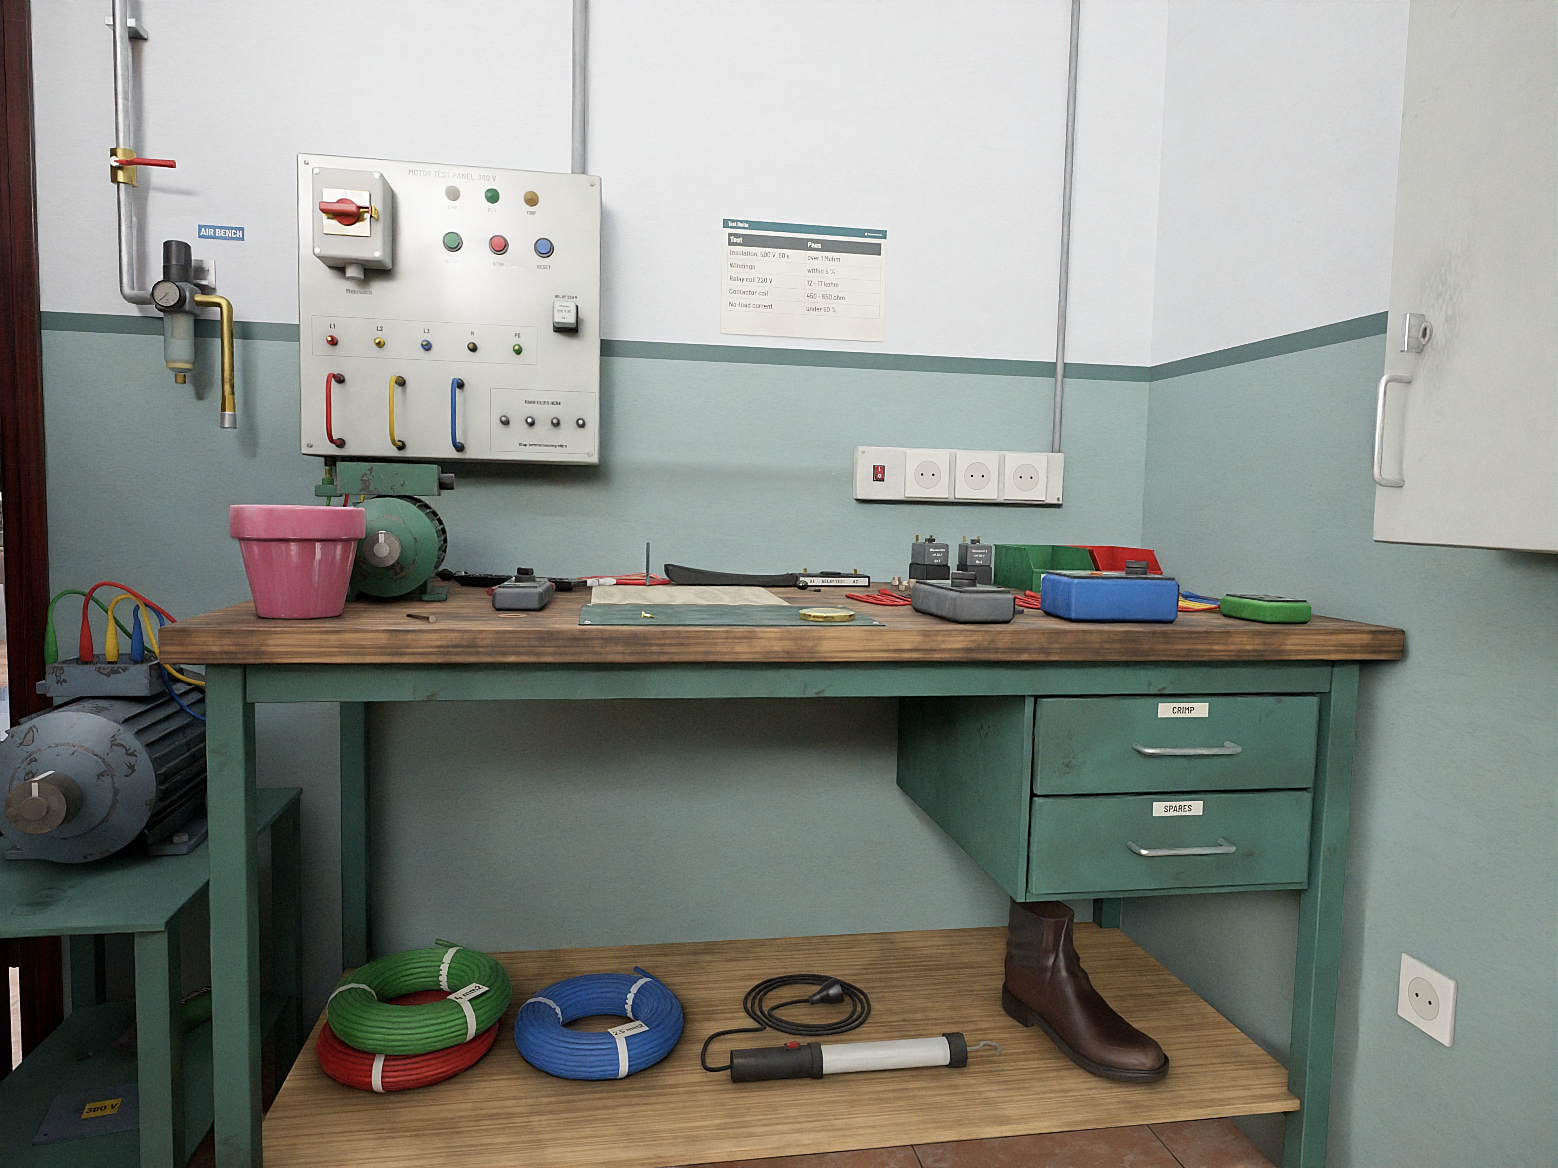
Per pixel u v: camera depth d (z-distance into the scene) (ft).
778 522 6.220
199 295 5.370
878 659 4.006
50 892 4.131
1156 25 6.373
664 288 5.990
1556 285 3.078
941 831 6.566
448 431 5.442
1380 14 4.631
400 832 5.985
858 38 6.064
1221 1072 4.915
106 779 4.250
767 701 6.299
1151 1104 4.637
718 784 6.289
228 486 5.672
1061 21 6.267
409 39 5.644
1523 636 3.883
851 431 6.251
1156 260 6.486
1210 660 4.264
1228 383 5.728
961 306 6.305
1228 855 4.506
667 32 5.875
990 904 6.666
